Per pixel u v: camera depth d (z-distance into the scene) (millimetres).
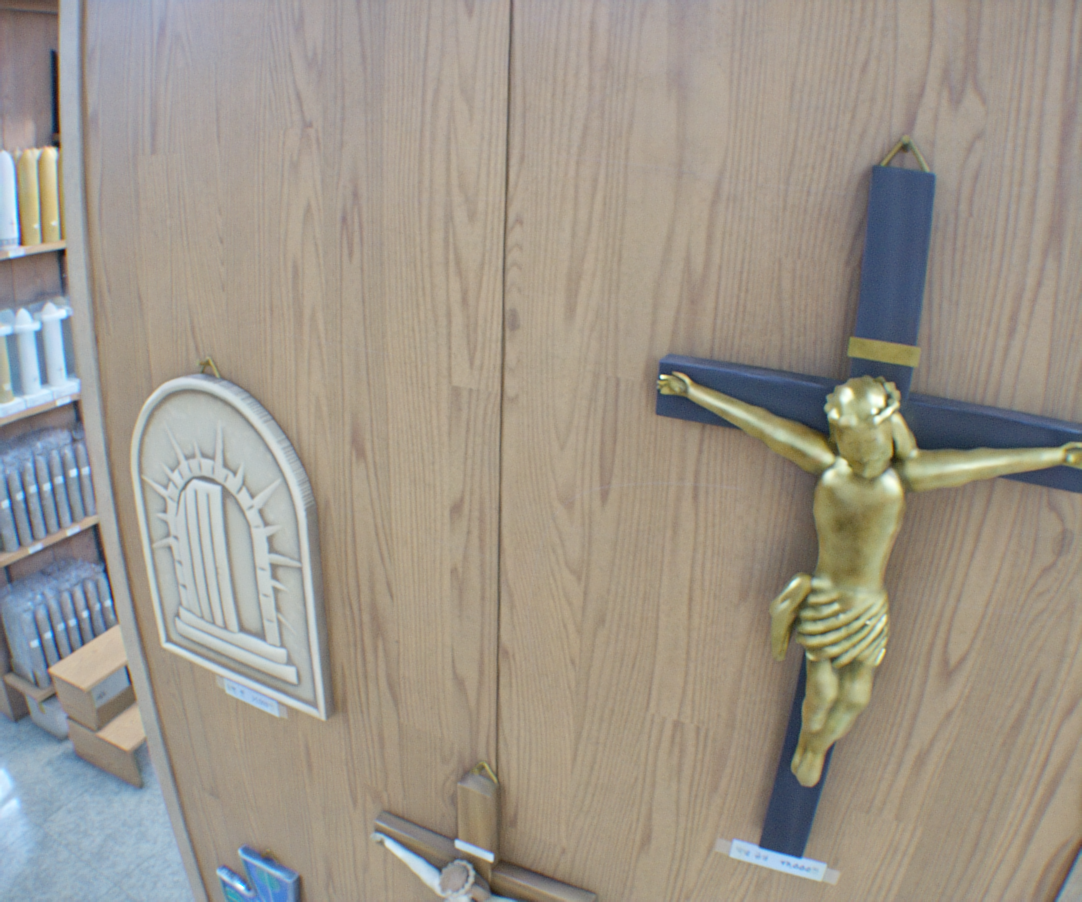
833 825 451
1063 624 360
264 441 542
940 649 393
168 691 717
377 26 427
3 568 2819
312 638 575
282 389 536
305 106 463
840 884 461
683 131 376
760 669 443
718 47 356
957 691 395
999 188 320
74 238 589
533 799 548
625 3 367
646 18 366
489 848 561
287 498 548
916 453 342
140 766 2804
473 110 419
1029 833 396
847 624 364
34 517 2693
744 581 432
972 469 332
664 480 435
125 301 585
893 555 392
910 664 403
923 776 417
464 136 426
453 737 563
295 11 447
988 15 298
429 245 455
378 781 616
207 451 572
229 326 541
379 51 432
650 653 471
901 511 348
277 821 703
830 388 366
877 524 348
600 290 420
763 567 425
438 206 445
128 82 522
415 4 414
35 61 2514
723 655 451
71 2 522
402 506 519
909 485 343
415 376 485
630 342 421
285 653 598
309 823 680
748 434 379
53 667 2683
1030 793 390
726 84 360
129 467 640
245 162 495
